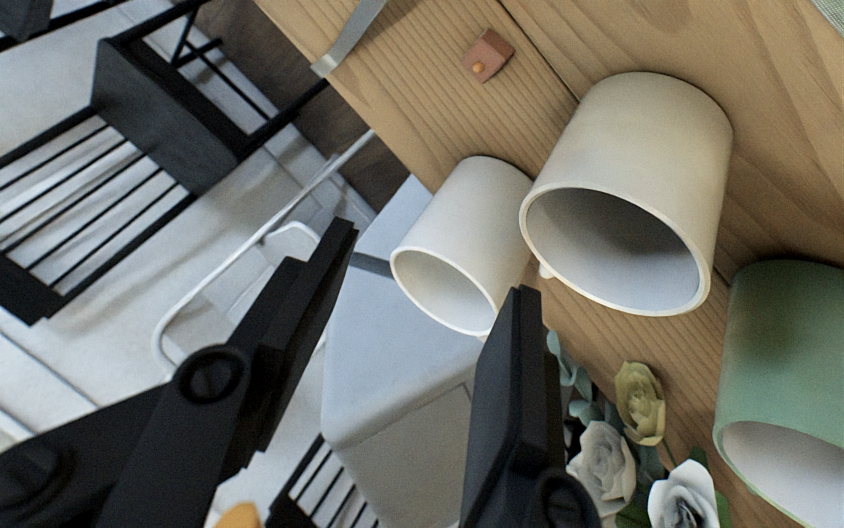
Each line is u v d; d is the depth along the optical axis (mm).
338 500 1756
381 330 825
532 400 105
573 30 287
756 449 294
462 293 379
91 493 82
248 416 95
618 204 301
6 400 1407
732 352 284
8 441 1404
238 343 105
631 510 458
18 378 1427
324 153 2061
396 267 357
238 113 1938
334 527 1730
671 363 423
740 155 284
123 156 1690
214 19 1867
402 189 1094
